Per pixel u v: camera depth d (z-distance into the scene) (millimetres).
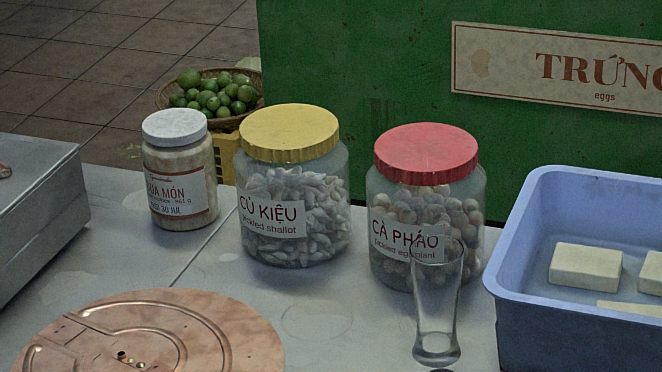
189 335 1536
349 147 3274
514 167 3117
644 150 2958
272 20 3158
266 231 1634
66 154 1685
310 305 1584
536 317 1367
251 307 1583
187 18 4793
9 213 1570
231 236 1741
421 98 3114
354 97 3187
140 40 4619
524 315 1372
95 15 4868
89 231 1771
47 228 1662
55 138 3936
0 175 1630
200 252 1708
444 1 2951
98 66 4426
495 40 2946
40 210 1639
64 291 1639
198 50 4511
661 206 1565
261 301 1597
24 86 4303
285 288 1621
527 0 2871
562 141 3028
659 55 2813
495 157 3123
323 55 3155
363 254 1684
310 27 3127
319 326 1543
